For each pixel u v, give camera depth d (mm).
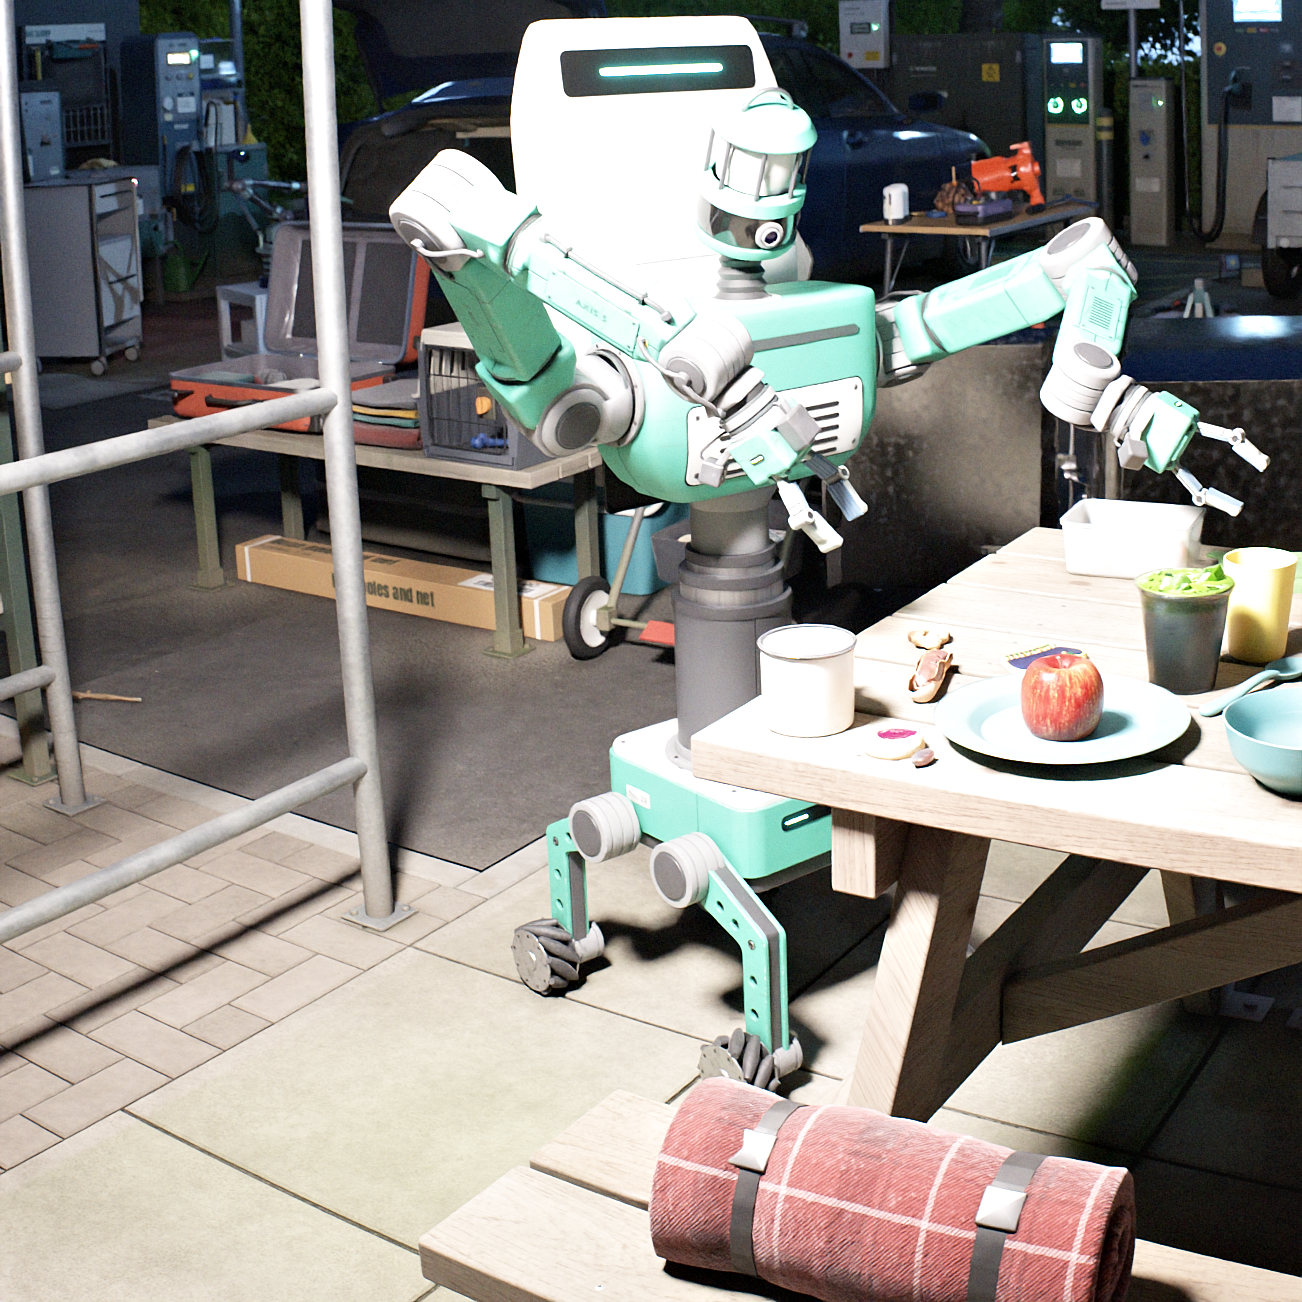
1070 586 2024
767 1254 1216
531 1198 1373
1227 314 8537
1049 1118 2186
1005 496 3931
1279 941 1643
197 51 10545
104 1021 2461
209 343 8878
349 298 4890
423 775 3421
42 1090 2260
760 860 2319
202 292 10555
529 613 4247
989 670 1762
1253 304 9092
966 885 1609
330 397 2677
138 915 2809
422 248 1914
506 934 2765
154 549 5076
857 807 1533
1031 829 1444
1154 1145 2103
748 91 2546
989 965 1828
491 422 4335
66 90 10132
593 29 2385
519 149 2337
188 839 2463
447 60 8265
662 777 2428
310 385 4673
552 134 2337
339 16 18458
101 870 2343
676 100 2465
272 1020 2488
